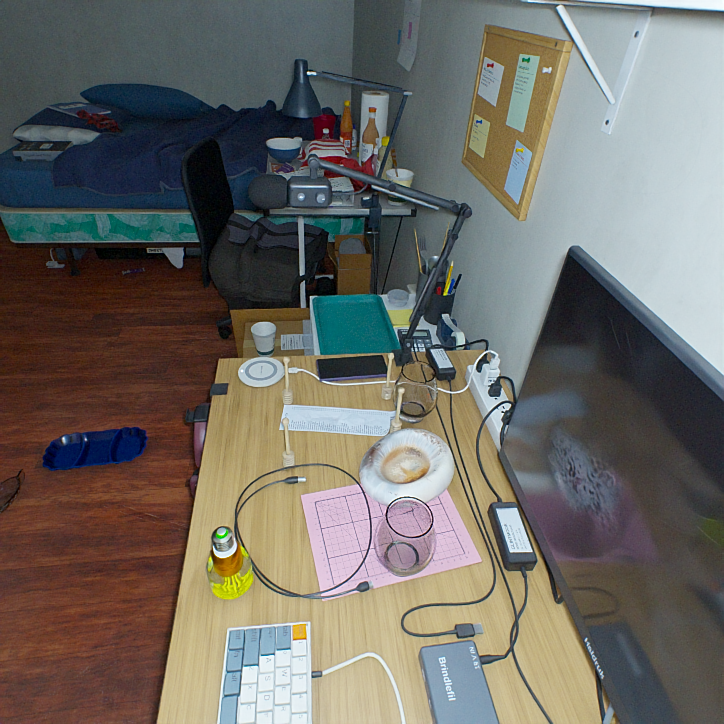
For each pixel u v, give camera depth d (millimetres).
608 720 492
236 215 2289
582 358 474
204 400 2013
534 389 573
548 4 851
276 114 3426
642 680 406
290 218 2631
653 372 380
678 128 578
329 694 569
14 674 1201
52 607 1332
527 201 937
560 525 526
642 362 392
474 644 601
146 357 2216
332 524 746
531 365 578
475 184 1219
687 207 569
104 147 2401
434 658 584
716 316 535
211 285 2763
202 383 2096
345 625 631
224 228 2223
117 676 1210
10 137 3420
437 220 1549
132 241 2595
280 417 925
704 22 536
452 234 900
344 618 638
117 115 2903
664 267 607
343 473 827
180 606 639
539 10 882
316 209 1674
